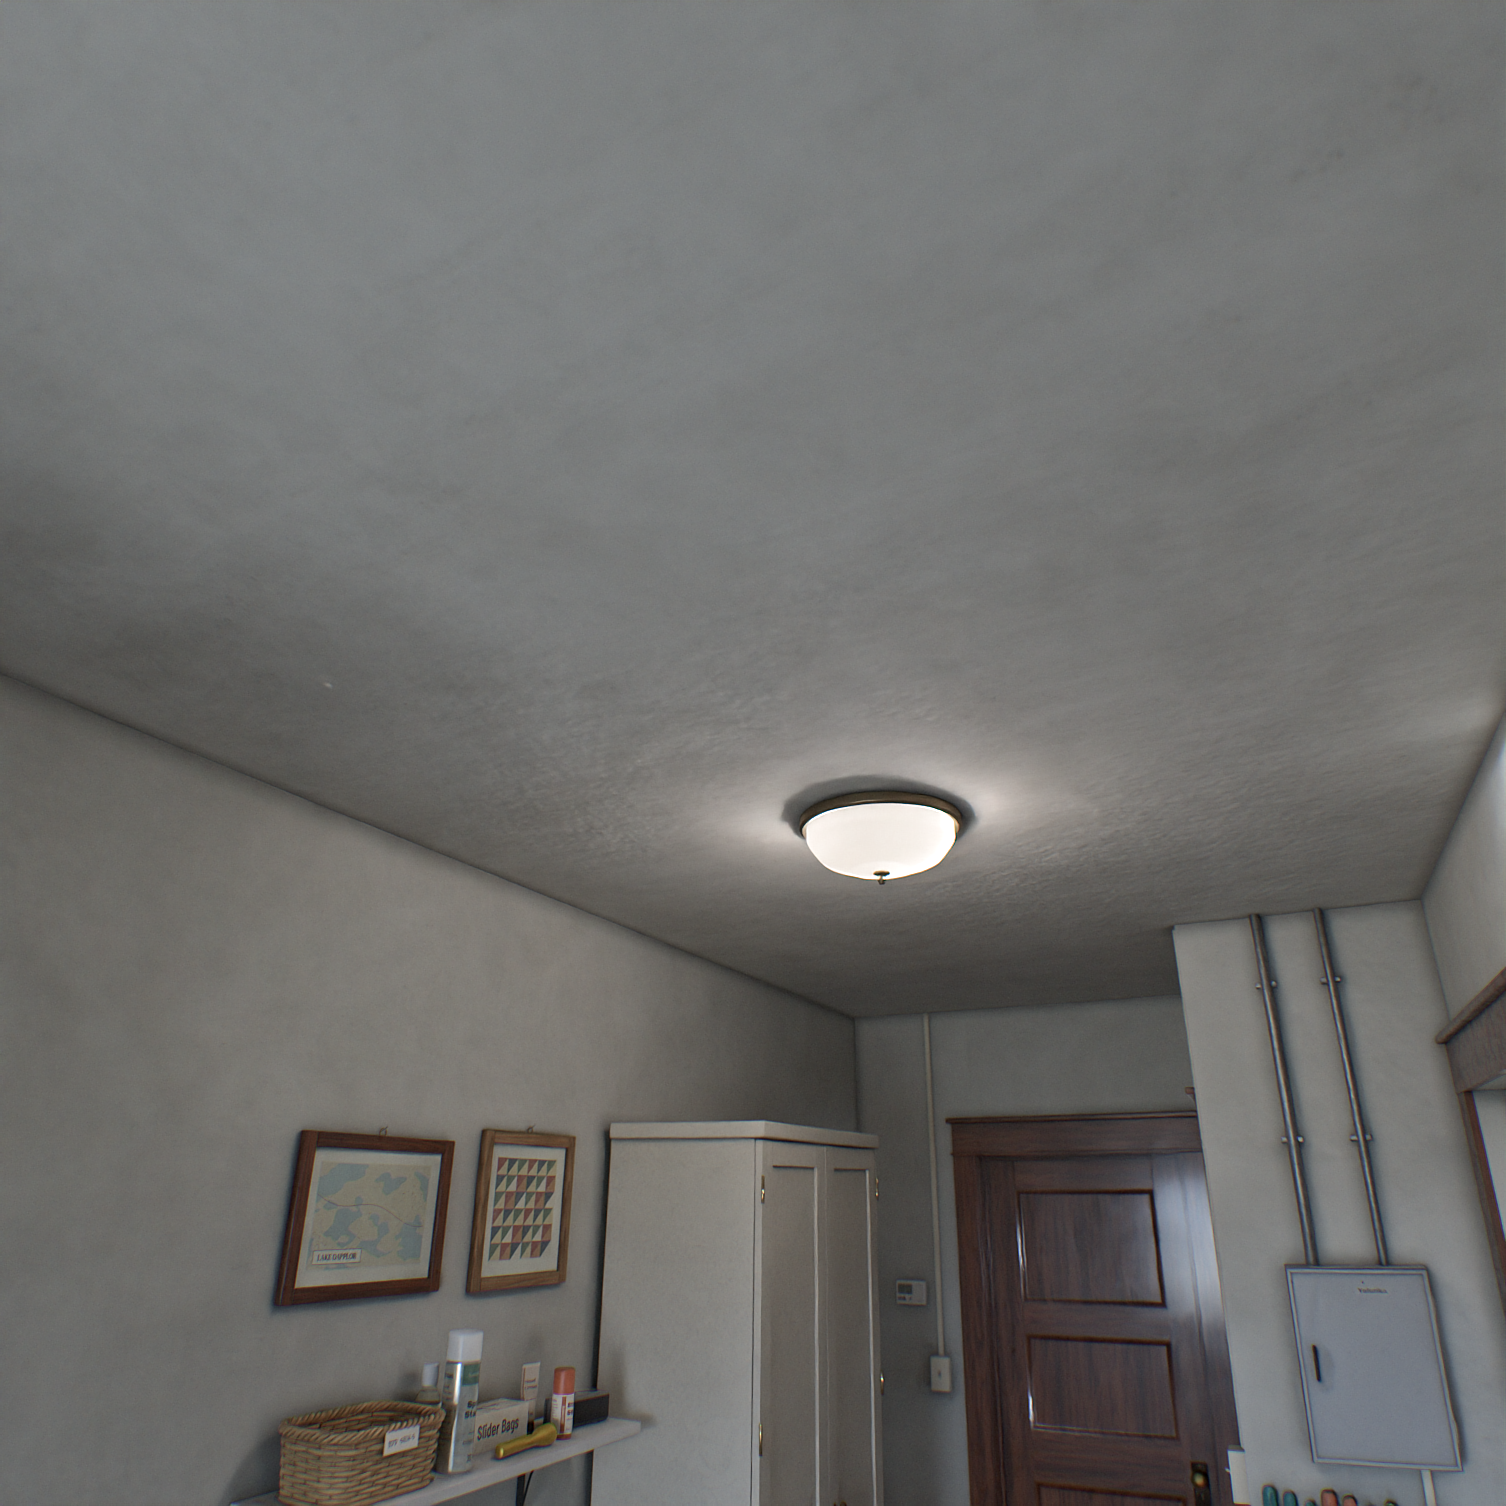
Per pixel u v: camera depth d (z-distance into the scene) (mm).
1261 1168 2523
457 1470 1787
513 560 1205
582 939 2718
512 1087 2366
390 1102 2028
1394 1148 2408
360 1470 1585
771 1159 2469
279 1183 1766
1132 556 1182
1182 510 1099
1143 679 1467
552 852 2264
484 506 1108
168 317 858
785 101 683
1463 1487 2110
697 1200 2460
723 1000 3372
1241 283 816
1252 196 741
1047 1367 3687
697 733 1661
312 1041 1885
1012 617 1313
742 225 776
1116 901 2602
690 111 690
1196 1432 3392
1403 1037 2484
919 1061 4227
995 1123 3976
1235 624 1320
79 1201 1455
